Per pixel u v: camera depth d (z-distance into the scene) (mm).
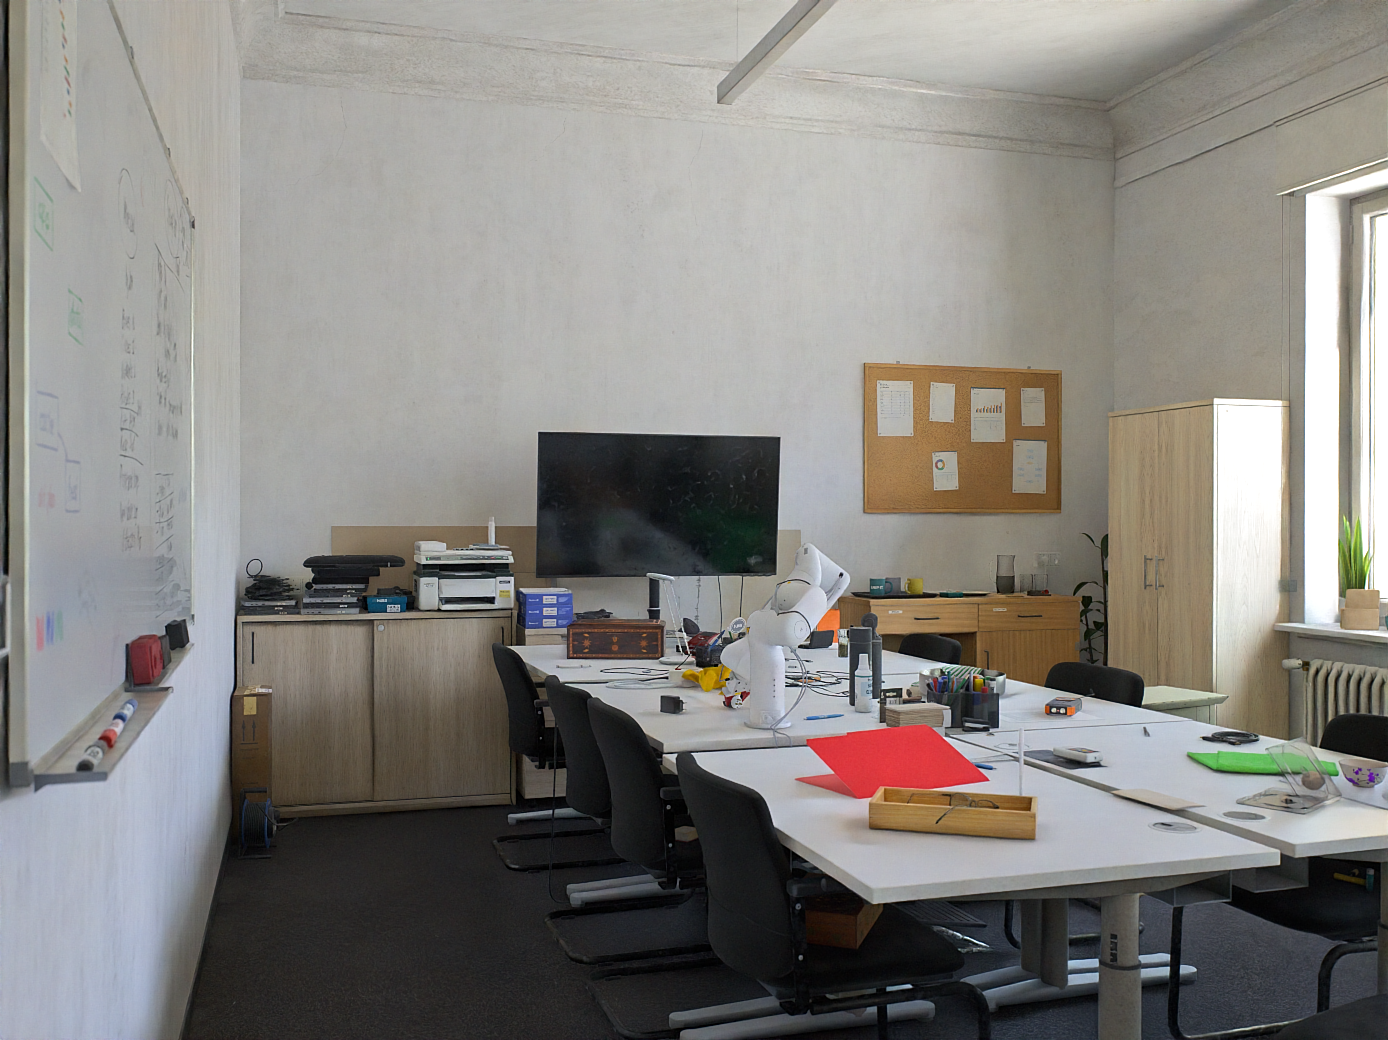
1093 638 6929
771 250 6665
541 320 6322
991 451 7022
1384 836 2362
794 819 2506
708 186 6565
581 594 6355
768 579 6640
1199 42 6133
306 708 5536
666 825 3166
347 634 5584
